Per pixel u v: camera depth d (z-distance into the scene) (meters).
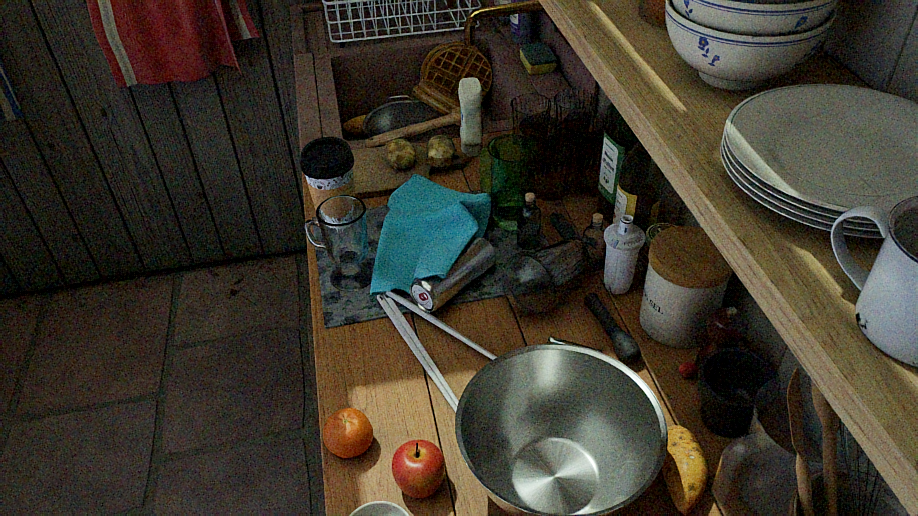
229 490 1.941
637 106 0.725
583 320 1.114
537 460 0.934
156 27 1.979
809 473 0.699
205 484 1.958
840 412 0.473
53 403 2.185
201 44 2.012
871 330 0.480
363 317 1.133
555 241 1.255
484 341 1.091
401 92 1.914
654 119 0.706
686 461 0.869
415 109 1.824
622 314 1.120
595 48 0.823
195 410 2.144
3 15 1.952
